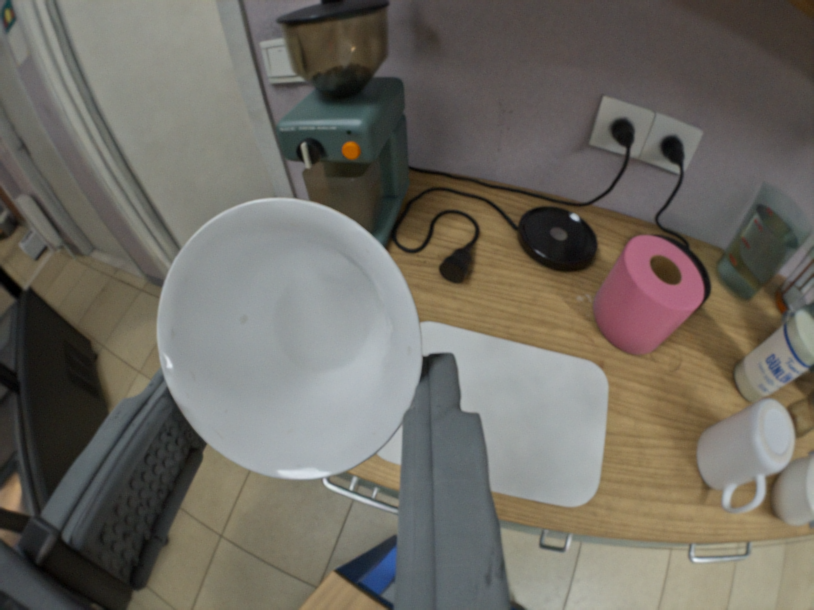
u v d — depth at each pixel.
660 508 0.255
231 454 0.083
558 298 0.412
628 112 0.371
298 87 0.516
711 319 0.380
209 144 1.390
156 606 0.739
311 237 0.090
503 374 0.354
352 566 0.335
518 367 0.358
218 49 1.184
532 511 0.274
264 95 0.539
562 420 0.320
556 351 0.370
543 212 0.483
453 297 0.419
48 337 0.953
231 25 0.417
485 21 0.353
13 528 0.326
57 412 0.768
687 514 0.245
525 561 0.899
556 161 0.490
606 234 0.478
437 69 0.433
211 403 0.088
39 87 0.598
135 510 0.058
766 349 0.269
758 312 0.380
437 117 0.499
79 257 1.882
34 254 1.905
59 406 0.799
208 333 0.095
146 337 1.451
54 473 0.575
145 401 0.074
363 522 1.006
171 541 0.913
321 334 0.126
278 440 0.091
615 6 0.272
